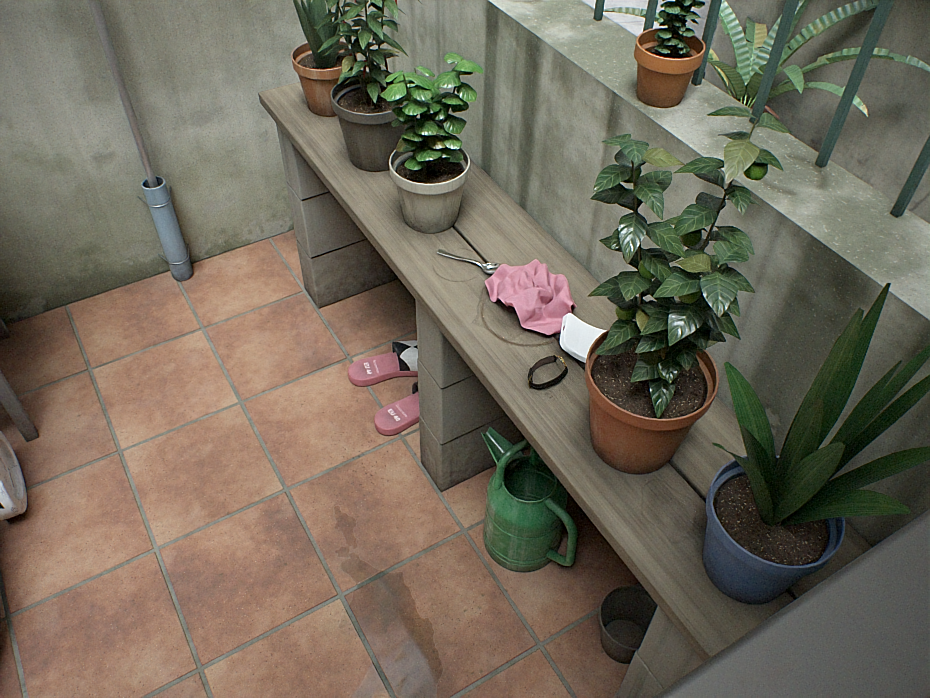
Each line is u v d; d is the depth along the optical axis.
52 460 1.881
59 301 2.221
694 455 1.195
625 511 1.127
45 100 1.863
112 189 2.090
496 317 1.387
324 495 1.831
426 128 1.371
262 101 1.879
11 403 1.818
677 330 0.908
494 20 1.455
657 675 1.174
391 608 1.649
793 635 0.131
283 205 2.408
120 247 2.212
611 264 1.418
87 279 2.222
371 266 2.244
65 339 2.146
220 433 1.945
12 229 2.020
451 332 1.361
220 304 2.250
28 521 1.770
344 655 1.581
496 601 1.664
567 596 1.675
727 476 1.024
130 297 2.263
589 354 1.107
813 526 0.979
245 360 2.109
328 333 2.182
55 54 1.811
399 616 1.638
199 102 2.062
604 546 1.757
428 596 1.669
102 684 1.534
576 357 1.304
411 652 1.587
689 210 0.938
